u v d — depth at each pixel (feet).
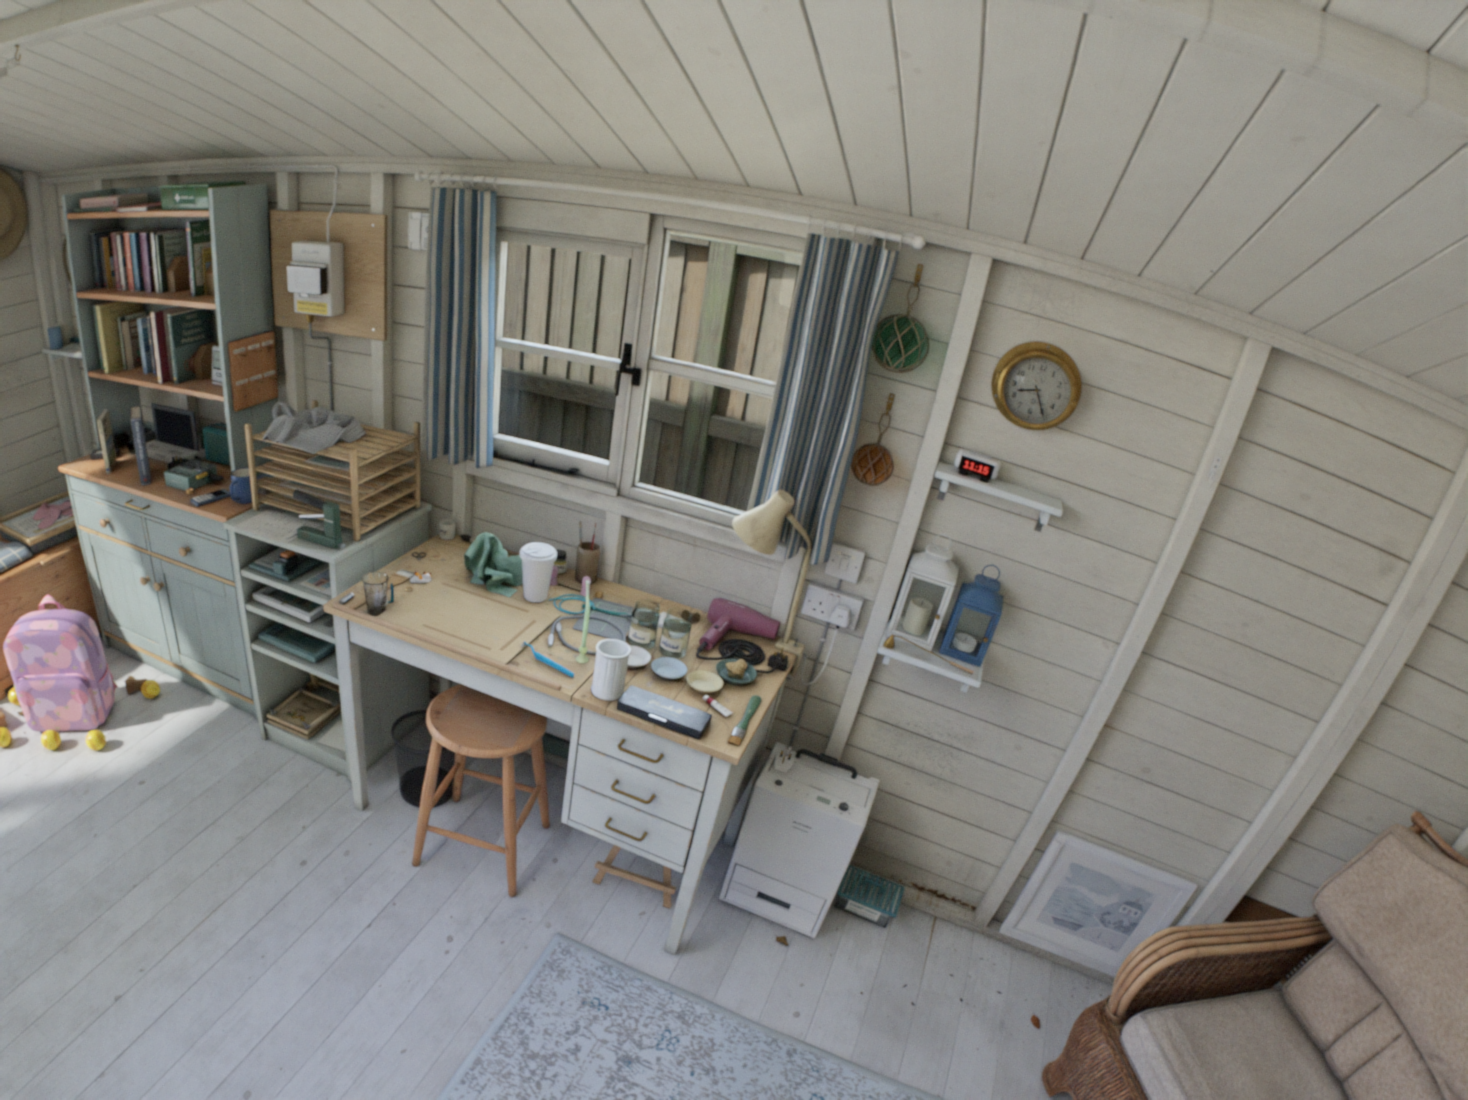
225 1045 6.236
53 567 9.587
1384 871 4.690
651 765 6.289
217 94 5.367
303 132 6.098
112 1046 6.081
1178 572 5.212
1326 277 3.217
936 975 7.268
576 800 6.874
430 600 7.147
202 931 7.110
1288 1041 5.010
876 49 3.069
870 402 5.907
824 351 5.728
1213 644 5.425
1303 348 4.043
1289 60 1.753
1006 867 7.177
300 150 6.622
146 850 7.801
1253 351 4.236
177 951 6.905
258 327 7.830
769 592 7.167
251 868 7.761
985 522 5.929
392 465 7.494
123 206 7.431
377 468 7.371
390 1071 6.222
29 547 9.407
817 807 6.758
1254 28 1.724
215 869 7.704
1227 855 6.115
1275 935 5.244
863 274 5.198
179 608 9.223
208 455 9.037
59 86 5.323
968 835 7.383
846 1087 6.299
